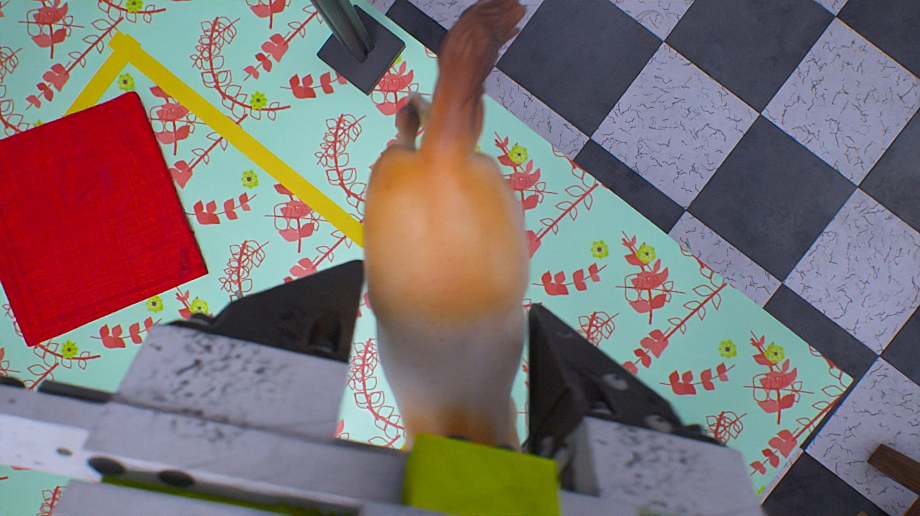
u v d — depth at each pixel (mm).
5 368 587
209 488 111
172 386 118
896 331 1249
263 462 112
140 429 109
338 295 168
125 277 577
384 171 176
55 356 585
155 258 576
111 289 578
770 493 1264
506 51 1264
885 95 1242
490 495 109
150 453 107
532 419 178
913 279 1246
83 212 577
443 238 167
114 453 105
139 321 582
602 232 567
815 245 1251
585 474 137
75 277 579
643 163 1259
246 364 127
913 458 1253
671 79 1255
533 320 200
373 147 572
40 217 579
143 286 577
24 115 582
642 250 566
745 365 565
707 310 565
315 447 117
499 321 176
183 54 576
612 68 1258
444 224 167
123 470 107
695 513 133
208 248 579
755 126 1251
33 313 581
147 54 577
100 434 106
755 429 565
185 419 113
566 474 149
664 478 138
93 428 107
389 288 171
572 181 567
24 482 588
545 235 568
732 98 1251
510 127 568
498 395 195
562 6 1259
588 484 134
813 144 1248
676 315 566
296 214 575
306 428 120
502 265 170
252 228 577
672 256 565
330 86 572
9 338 586
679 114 1255
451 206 168
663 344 567
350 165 573
